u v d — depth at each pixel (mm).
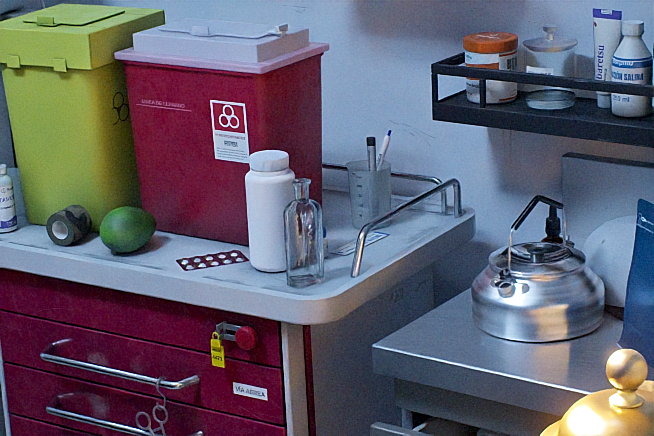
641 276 2122
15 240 2626
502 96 2549
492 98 2548
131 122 2600
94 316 2541
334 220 2647
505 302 2210
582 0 2527
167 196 2599
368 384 2582
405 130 2787
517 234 2712
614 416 941
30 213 2693
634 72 2413
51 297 2581
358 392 2559
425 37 2713
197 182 2555
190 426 2495
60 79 2571
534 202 2228
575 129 2431
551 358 2157
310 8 2835
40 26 2585
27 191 2681
